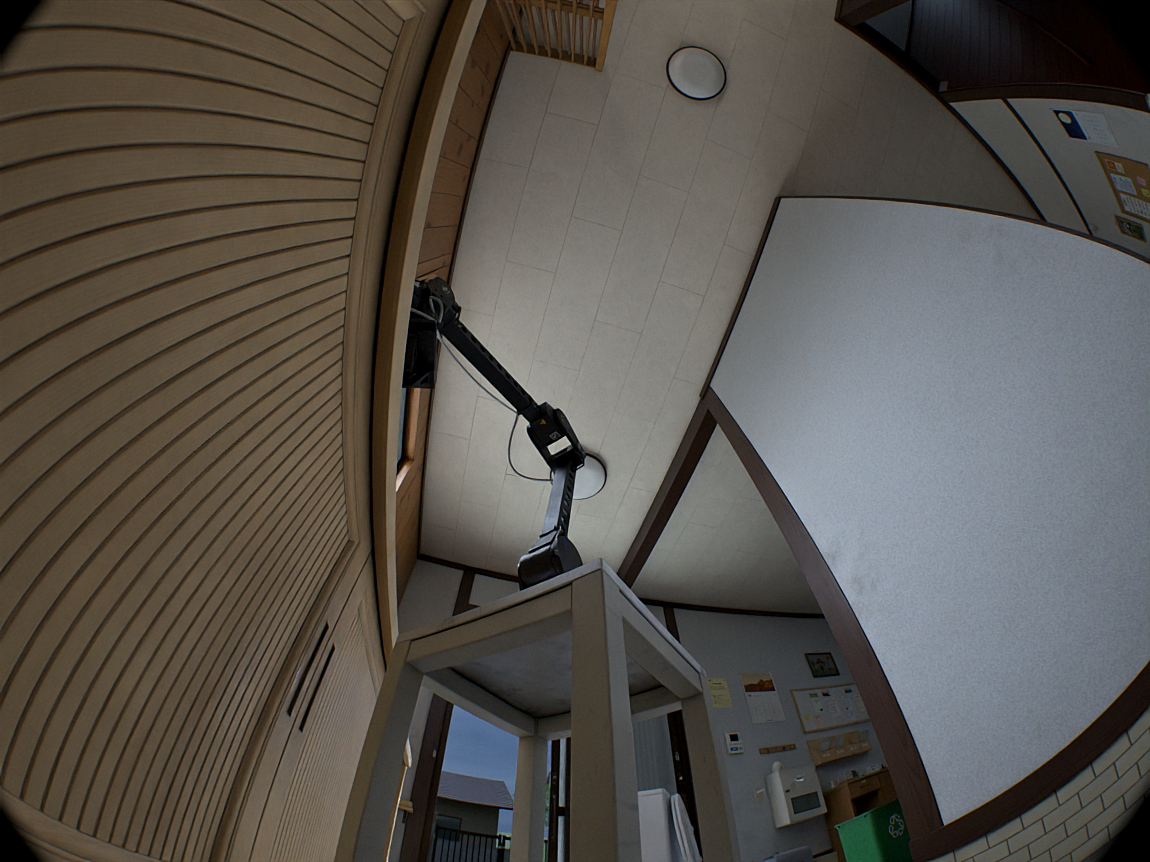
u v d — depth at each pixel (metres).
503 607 0.415
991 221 0.664
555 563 0.578
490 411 2.760
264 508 0.264
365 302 0.357
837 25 1.373
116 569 0.111
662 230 2.178
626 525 3.245
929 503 0.857
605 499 3.115
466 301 2.396
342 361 0.359
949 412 0.839
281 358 0.252
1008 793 0.260
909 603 0.826
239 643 0.230
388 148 0.285
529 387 2.673
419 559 3.378
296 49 0.131
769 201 2.051
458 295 2.376
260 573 0.264
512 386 0.831
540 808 0.440
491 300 2.394
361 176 0.276
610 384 2.658
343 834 0.236
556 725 0.537
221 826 0.144
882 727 0.728
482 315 2.440
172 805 0.101
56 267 0.057
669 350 2.539
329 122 0.200
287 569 0.313
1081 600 0.322
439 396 2.707
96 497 0.099
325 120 0.195
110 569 0.106
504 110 1.840
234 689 0.216
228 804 0.165
